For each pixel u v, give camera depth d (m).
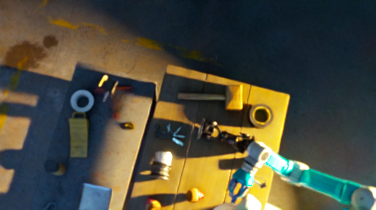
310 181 1.774
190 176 2.034
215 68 2.991
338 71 3.020
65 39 2.995
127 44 3.004
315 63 3.026
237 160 2.058
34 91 2.909
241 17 3.078
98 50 2.987
